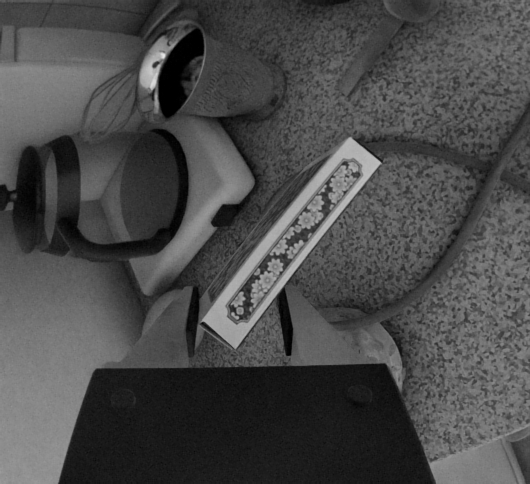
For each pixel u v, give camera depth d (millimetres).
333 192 146
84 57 253
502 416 245
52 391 388
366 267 290
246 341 390
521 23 155
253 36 293
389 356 270
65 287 448
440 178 236
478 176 218
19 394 361
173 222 354
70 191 261
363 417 92
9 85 211
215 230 365
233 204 333
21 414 354
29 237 265
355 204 282
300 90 282
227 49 234
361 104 254
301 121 290
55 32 242
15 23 258
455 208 235
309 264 322
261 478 77
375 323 270
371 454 83
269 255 146
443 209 241
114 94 277
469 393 259
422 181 244
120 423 86
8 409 345
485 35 176
